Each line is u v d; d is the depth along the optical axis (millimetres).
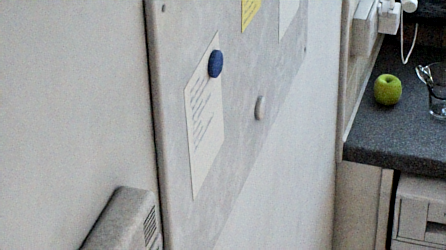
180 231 1063
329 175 2002
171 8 921
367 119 2090
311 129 1737
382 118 2091
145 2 880
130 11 859
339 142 2005
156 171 994
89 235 848
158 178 1000
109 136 861
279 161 1532
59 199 784
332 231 2165
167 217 1025
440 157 1985
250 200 1394
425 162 1985
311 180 1819
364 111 2112
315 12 1605
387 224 2106
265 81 1311
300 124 1639
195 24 995
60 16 731
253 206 1417
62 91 756
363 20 1903
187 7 963
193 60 1008
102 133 845
